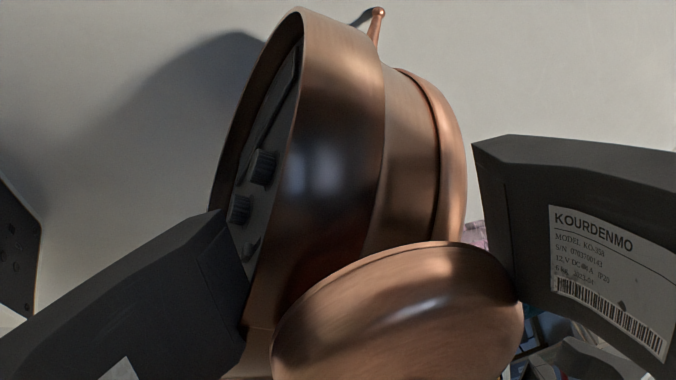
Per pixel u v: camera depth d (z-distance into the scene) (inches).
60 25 4.11
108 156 6.79
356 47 3.37
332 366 2.18
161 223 9.30
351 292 2.25
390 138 3.28
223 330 2.68
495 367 2.56
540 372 8.78
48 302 12.52
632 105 8.58
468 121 8.20
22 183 6.60
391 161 3.26
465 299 2.17
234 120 6.55
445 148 3.64
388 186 3.22
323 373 2.21
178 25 4.88
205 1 4.66
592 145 2.00
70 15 4.05
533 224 2.16
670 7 5.29
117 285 2.06
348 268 2.38
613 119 9.07
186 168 7.72
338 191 2.83
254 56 5.74
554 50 6.54
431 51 6.29
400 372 2.21
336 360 2.16
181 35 5.04
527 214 2.18
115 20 4.44
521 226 2.26
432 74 6.79
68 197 7.49
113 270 2.36
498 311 2.27
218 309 2.69
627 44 6.43
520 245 2.32
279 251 2.73
